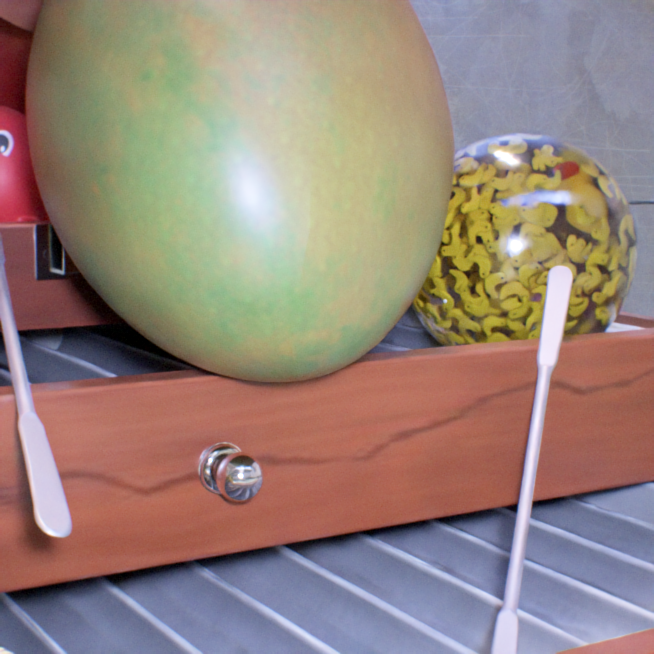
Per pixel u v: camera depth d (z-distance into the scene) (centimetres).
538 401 32.1
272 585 35.7
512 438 33.6
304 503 30.5
